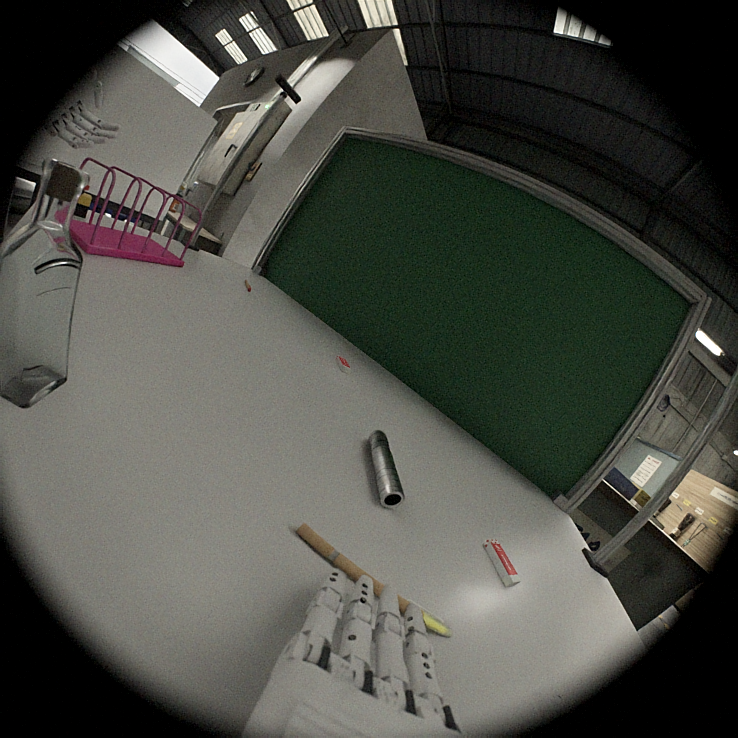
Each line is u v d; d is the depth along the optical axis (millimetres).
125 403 147
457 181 728
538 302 641
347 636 75
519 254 659
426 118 4490
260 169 1380
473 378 724
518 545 284
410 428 482
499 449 686
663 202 2496
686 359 2486
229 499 147
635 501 725
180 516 113
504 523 327
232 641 72
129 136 683
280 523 155
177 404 187
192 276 495
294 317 730
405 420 507
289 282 1009
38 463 71
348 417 374
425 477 338
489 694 83
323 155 915
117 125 199
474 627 136
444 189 748
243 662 65
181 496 125
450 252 748
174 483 129
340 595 100
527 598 187
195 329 315
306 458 238
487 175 682
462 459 489
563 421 608
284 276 1021
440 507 285
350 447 303
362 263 873
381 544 186
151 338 232
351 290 890
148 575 75
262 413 258
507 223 669
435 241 767
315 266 956
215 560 105
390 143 811
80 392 122
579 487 551
